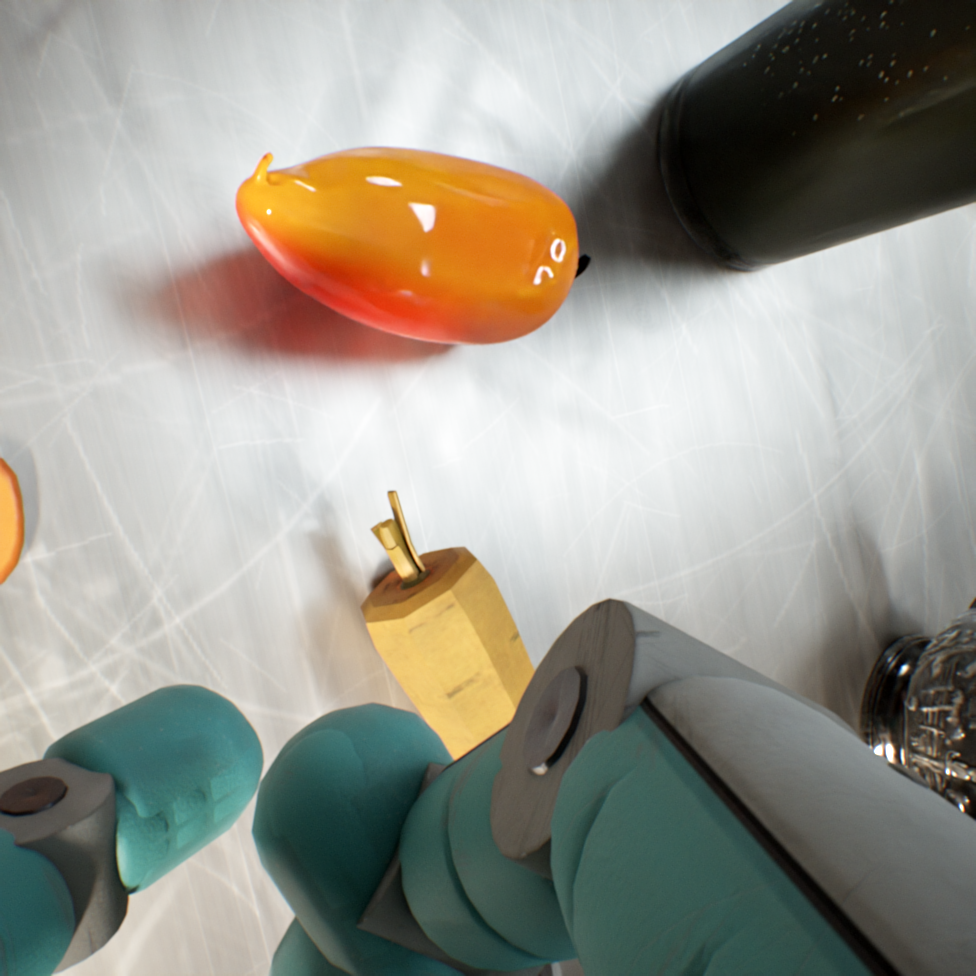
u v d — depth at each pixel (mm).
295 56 204
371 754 94
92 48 182
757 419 279
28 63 175
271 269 199
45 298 175
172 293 188
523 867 67
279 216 158
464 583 187
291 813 91
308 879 91
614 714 57
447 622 184
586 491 243
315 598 201
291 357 201
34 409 173
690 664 61
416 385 217
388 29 217
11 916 95
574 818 52
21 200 174
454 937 81
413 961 91
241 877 190
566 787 56
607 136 252
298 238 161
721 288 273
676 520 259
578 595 240
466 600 186
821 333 296
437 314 180
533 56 239
